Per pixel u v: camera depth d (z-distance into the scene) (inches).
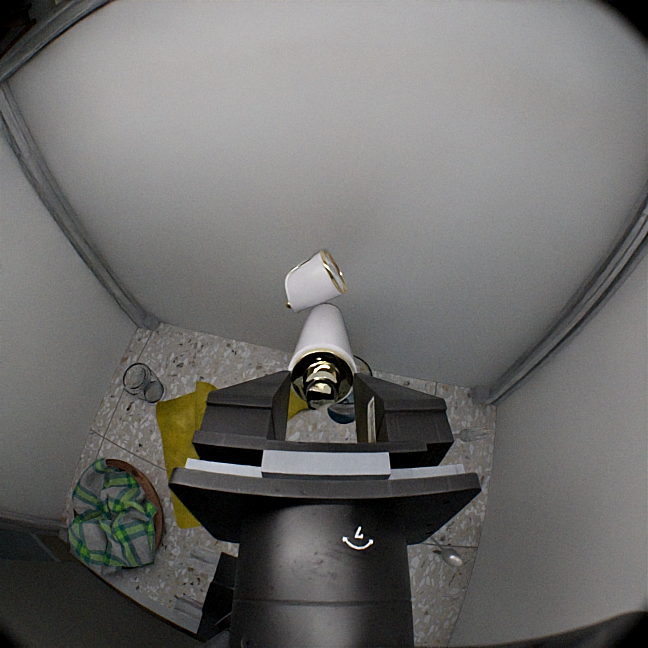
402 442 3.89
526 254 11.49
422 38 6.00
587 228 9.04
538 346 15.65
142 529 16.46
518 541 12.22
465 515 18.10
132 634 24.37
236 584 3.03
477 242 12.00
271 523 3.35
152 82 8.71
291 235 14.88
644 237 7.02
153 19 6.18
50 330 17.93
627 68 3.29
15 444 14.46
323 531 3.12
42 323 17.07
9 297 13.76
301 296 11.50
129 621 27.58
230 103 9.43
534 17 3.88
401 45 6.42
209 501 3.55
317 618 2.26
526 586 9.29
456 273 13.90
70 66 7.46
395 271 15.05
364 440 5.89
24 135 10.47
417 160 9.84
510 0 3.77
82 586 29.62
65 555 37.59
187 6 5.85
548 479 12.01
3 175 10.73
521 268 12.22
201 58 7.80
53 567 29.01
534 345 15.86
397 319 18.32
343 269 15.99
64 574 29.41
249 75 8.33
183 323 27.28
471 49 5.76
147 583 15.99
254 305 21.30
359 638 2.07
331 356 7.97
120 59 7.61
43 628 13.24
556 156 7.46
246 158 11.58
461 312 16.10
